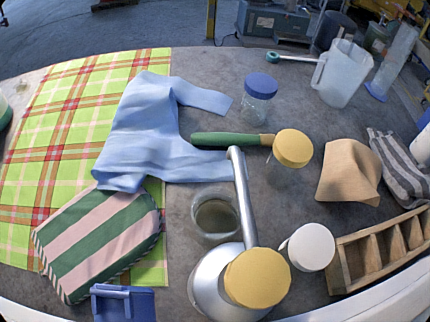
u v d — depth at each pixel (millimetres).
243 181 156
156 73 542
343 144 402
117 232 314
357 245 334
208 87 525
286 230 361
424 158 429
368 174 388
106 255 292
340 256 286
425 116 540
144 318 144
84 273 273
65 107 470
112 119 456
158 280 305
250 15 1810
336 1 2772
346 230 363
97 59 575
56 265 271
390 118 544
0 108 385
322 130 484
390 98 602
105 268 282
